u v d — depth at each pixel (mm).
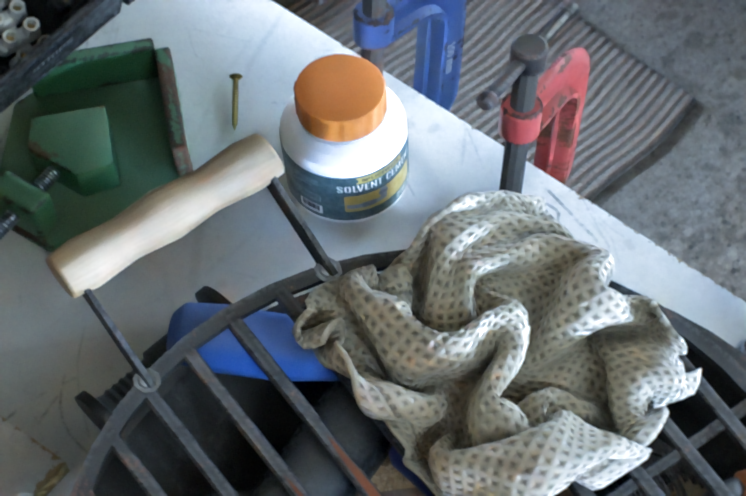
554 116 1049
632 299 794
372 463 827
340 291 799
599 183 2176
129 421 846
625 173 2193
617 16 2307
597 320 780
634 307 792
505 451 735
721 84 2252
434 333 757
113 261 770
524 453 732
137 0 1154
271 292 808
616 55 2265
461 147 1092
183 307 826
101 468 782
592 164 2189
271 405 884
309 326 797
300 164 1020
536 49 931
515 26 2293
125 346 778
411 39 2292
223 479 779
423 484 814
